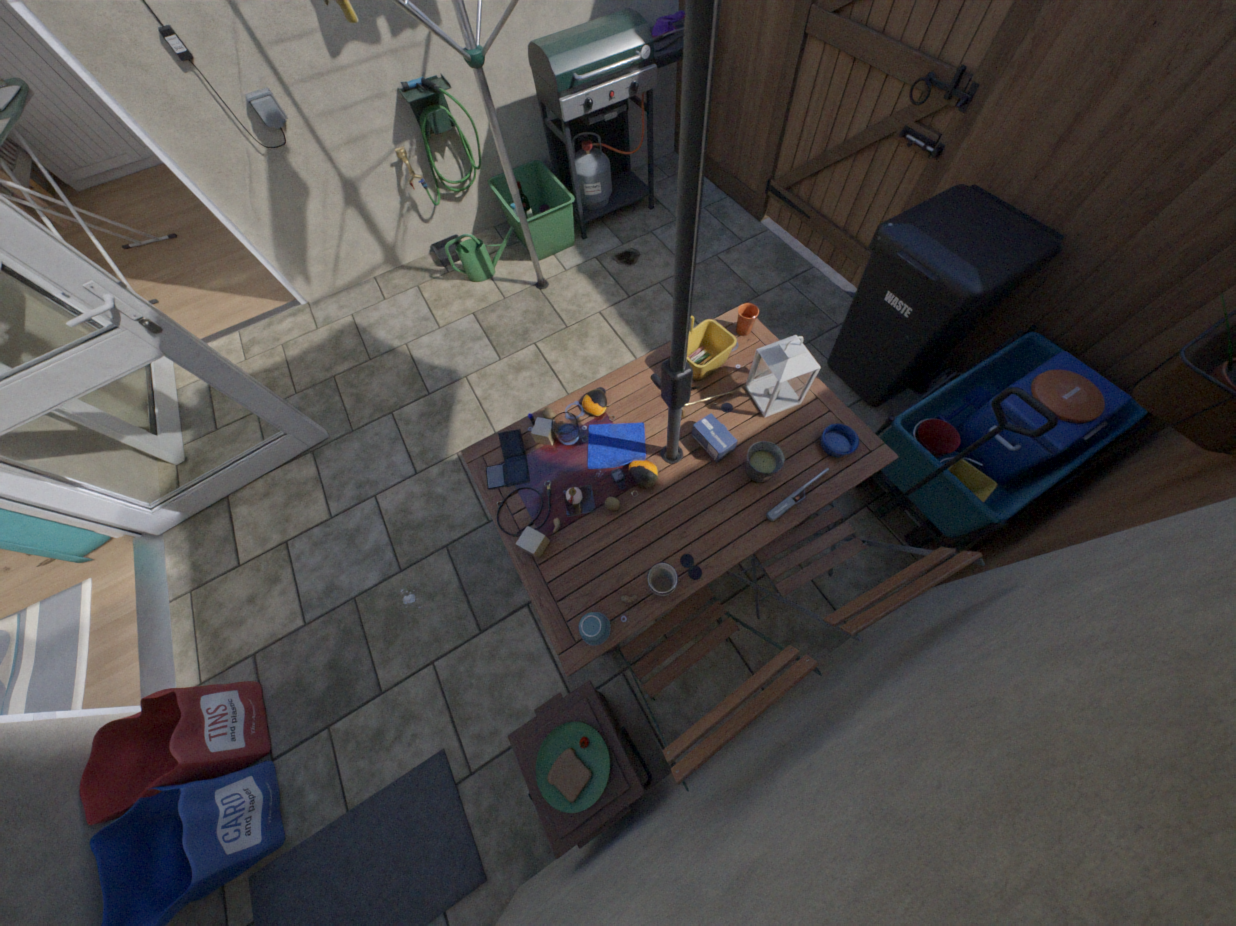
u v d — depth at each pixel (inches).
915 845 20.47
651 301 107.43
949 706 30.34
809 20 81.30
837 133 88.48
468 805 63.66
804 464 54.11
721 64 104.26
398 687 71.29
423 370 101.44
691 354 62.20
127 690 73.36
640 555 50.07
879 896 19.07
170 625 77.85
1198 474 41.13
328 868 60.96
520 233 113.22
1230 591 22.79
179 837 60.85
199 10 70.71
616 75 92.04
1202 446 38.76
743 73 99.70
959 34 64.69
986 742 24.13
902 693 37.45
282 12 75.30
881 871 20.33
